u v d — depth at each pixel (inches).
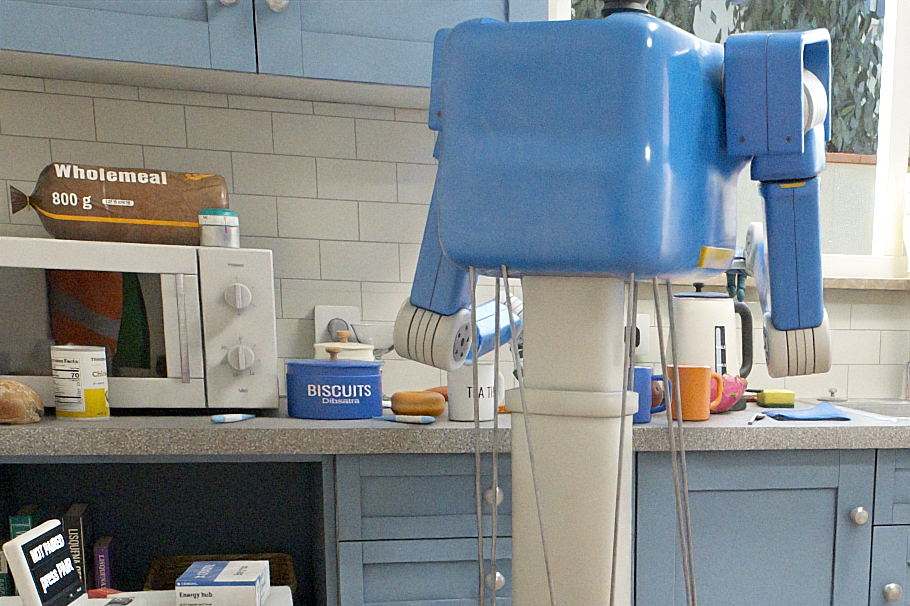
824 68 76.98
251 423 89.09
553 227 68.33
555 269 69.55
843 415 102.17
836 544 101.65
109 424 85.79
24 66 96.25
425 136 109.50
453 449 90.23
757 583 100.69
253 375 92.70
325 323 108.24
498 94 68.90
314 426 88.43
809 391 123.46
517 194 68.67
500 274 71.85
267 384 93.07
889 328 124.60
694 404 98.90
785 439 97.11
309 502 111.16
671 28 68.55
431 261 81.09
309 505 111.20
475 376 72.87
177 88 103.22
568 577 74.37
